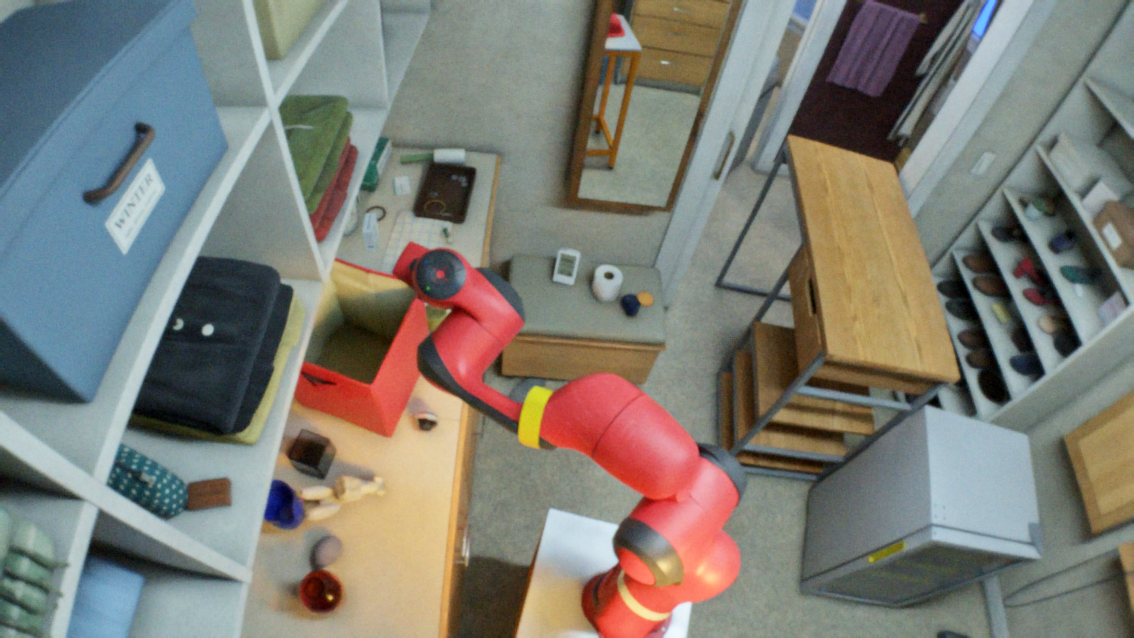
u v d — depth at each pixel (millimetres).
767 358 2134
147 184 447
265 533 1165
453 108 1835
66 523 337
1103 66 1408
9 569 265
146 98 420
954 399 2268
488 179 1898
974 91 1654
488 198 1845
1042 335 1752
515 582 2002
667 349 2679
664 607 856
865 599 2015
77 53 361
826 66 2882
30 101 321
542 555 1305
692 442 687
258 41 577
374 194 1802
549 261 2297
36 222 313
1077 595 1587
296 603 1090
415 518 1242
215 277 764
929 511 1437
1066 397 1790
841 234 1845
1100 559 1522
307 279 929
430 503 1268
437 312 1504
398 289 1307
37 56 358
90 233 377
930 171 1944
